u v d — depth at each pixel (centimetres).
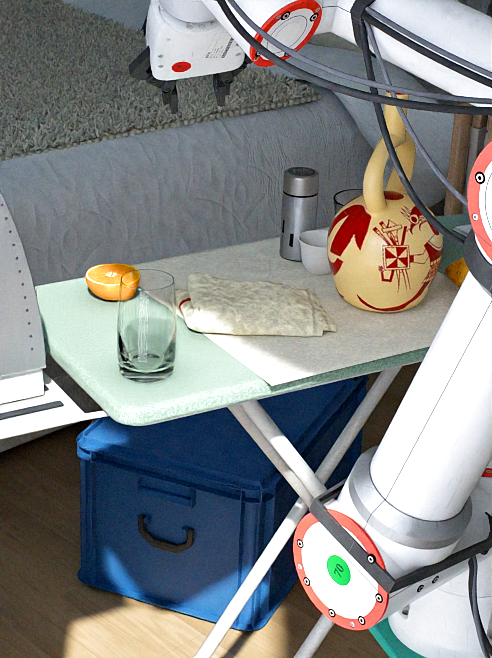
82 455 279.7
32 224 304.4
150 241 327.9
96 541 287.1
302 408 294.8
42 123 339.3
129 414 169.3
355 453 319.5
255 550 272.8
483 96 129.8
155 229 328.3
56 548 303.2
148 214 326.0
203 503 273.2
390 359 185.6
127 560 285.8
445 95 120.2
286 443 198.5
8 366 172.1
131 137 329.9
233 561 275.5
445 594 147.1
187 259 209.6
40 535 307.3
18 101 351.3
